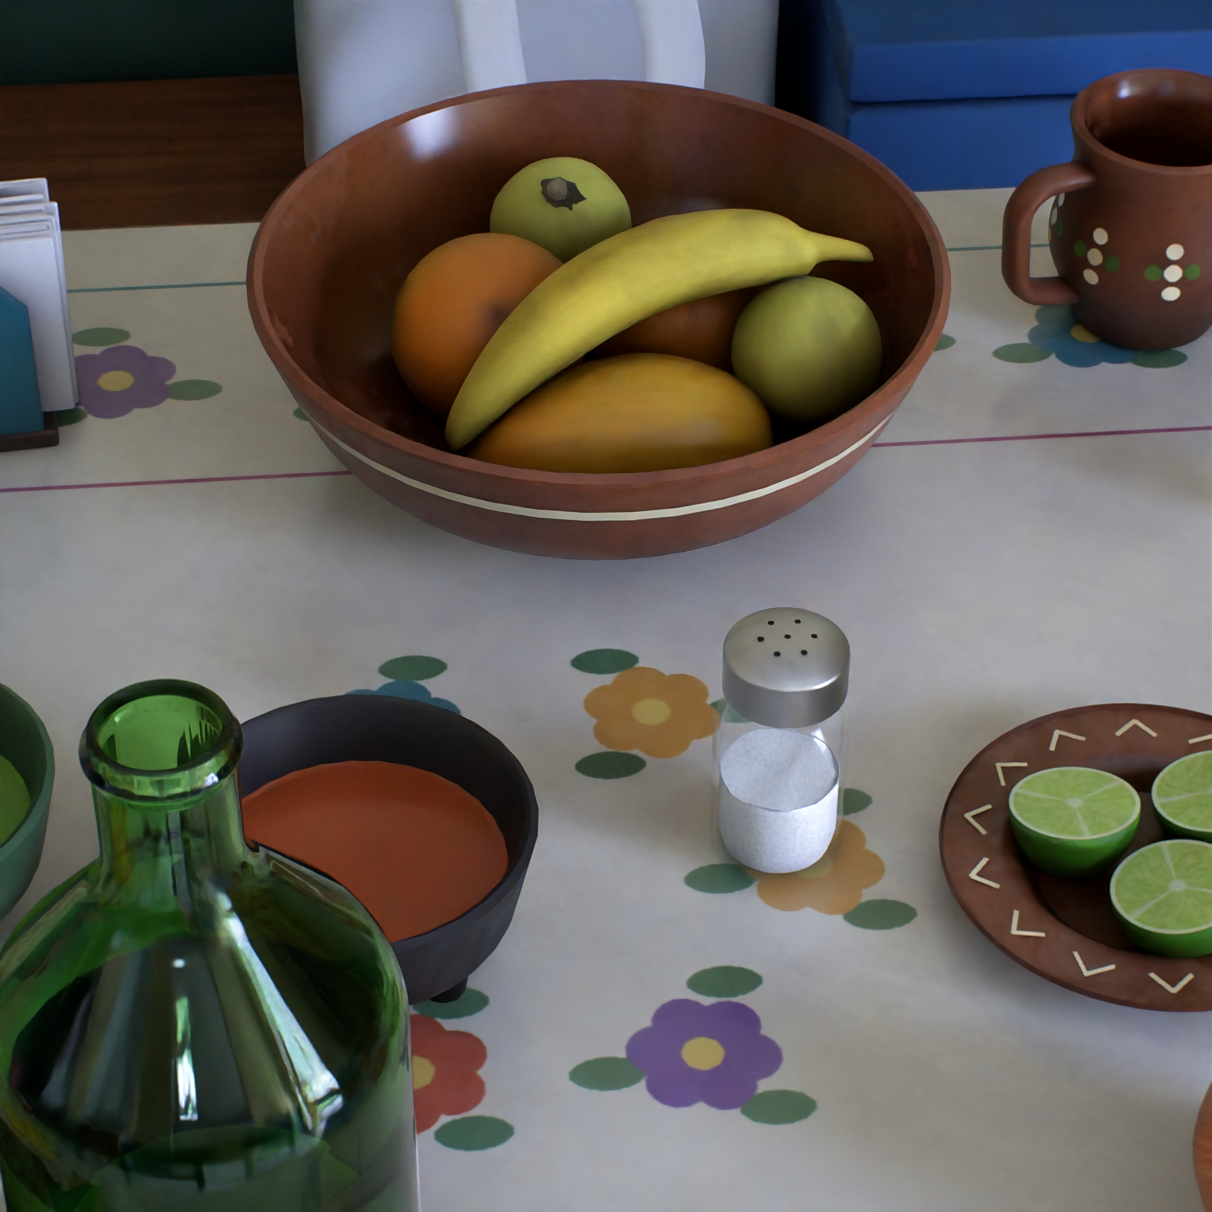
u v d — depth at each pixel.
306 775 1.009
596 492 1.056
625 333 1.175
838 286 1.152
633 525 1.078
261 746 0.998
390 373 1.205
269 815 0.995
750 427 1.129
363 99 1.756
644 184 1.257
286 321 1.157
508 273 1.162
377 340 1.212
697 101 1.242
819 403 1.144
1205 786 1.026
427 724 1.002
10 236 1.158
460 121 1.238
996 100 1.703
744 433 1.126
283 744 1.003
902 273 1.181
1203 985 0.975
